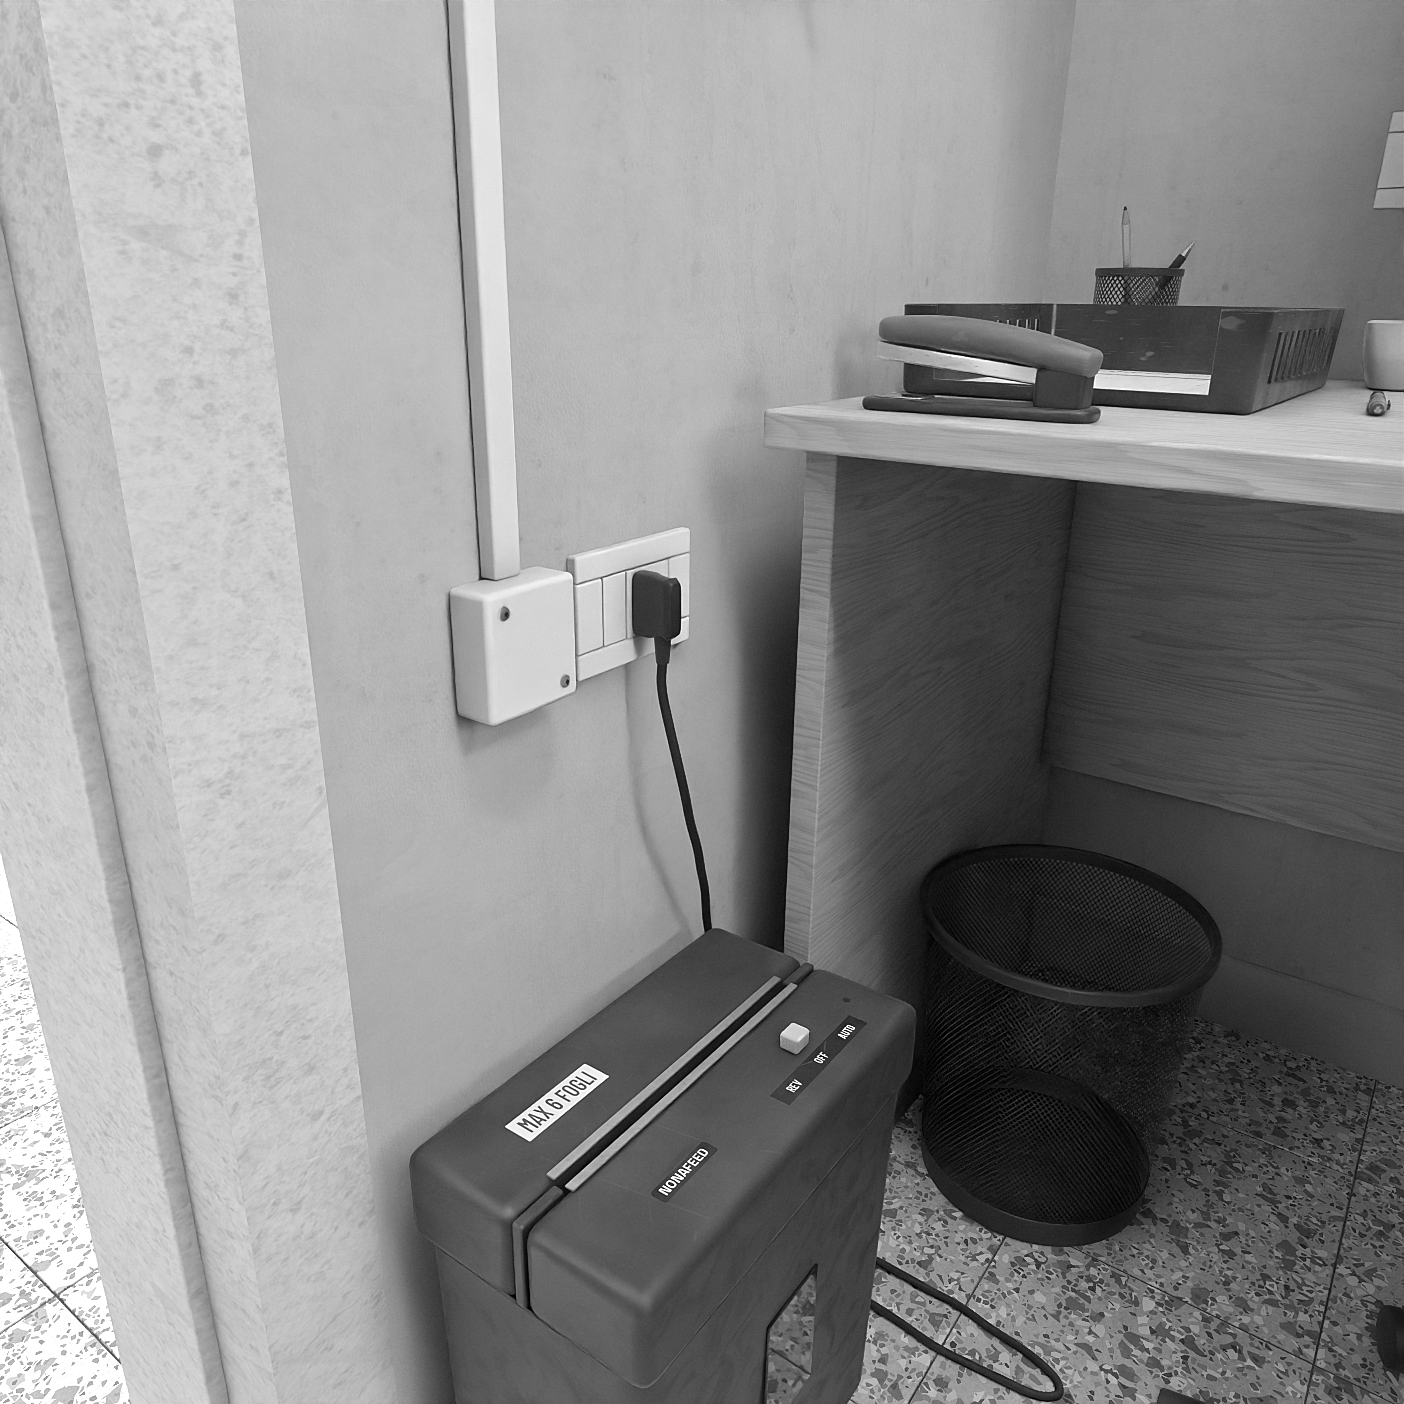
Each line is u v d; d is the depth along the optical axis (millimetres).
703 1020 741
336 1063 590
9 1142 1109
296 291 488
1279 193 1055
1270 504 1071
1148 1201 1055
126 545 443
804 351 838
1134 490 1141
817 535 767
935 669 964
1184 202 1104
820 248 825
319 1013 573
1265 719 1128
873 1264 822
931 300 992
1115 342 1047
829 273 843
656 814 811
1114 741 1228
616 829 774
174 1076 566
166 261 427
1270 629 1102
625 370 677
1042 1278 971
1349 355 1058
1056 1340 914
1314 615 1075
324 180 487
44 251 417
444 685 611
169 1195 591
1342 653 1070
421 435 561
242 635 489
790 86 751
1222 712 1151
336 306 506
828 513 757
